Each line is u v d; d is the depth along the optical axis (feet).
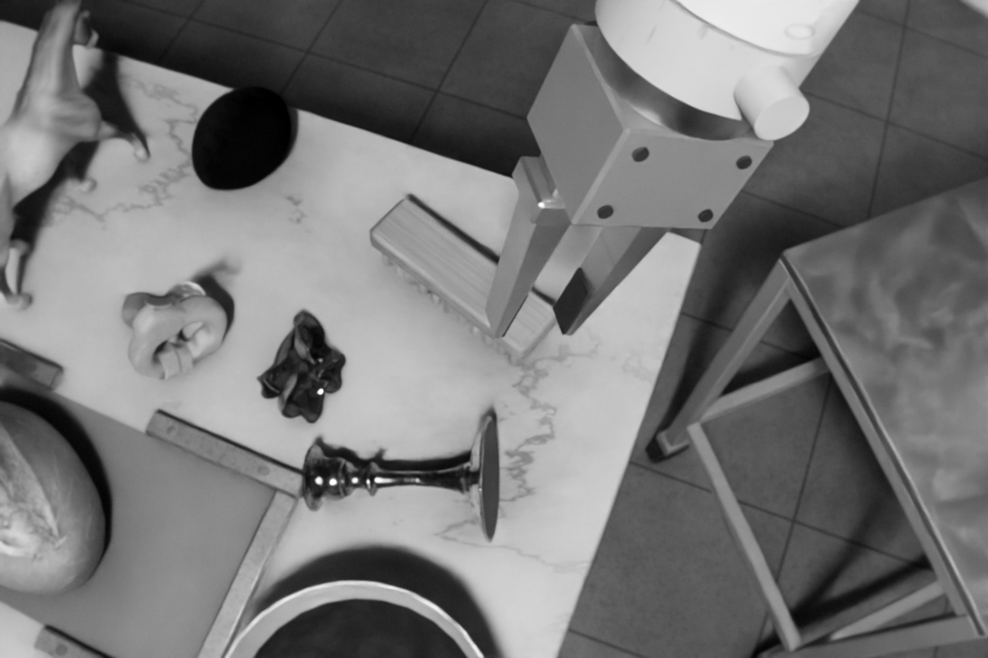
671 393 5.124
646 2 0.886
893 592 4.641
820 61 6.150
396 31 6.225
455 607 1.816
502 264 1.295
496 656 1.775
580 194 1.046
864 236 2.861
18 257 2.150
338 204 2.209
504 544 1.871
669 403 5.100
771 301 3.039
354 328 2.073
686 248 2.161
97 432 1.958
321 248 2.159
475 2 6.340
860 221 5.604
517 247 1.228
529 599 1.823
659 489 4.894
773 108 0.864
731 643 4.546
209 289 2.113
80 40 1.908
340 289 2.114
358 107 5.948
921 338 2.711
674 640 4.557
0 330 2.067
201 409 1.990
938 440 2.573
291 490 1.879
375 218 2.193
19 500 1.640
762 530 4.795
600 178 1.010
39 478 1.673
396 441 1.963
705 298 5.373
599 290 1.327
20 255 2.153
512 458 1.948
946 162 5.806
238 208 2.205
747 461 4.957
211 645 1.744
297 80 6.046
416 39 6.194
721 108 0.922
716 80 0.895
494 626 1.800
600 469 1.937
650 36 0.898
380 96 5.985
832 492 4.879
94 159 2.270
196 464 1.931
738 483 4.905
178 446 1.923
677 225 1.123
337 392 2.009
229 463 1.902
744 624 4.586
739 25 0.845
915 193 5.698
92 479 1.913
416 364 2.037
